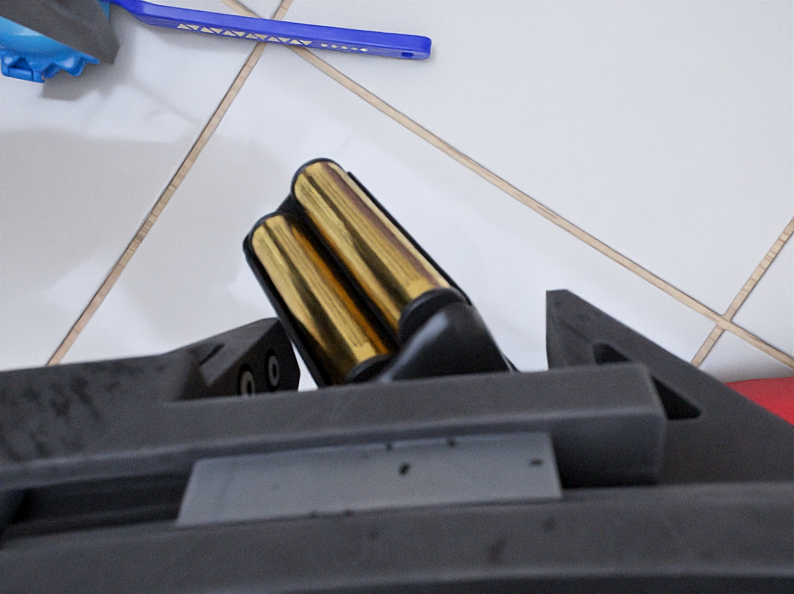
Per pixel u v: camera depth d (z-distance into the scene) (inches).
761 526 2.48
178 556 2.69
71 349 10.33
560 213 10.33
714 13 10.31
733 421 4.00
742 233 10.32
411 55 10.17
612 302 10.33
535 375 3.12
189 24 9.83
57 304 10.32
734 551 2.42
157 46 10.31
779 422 3.96
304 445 3.08
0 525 3.28
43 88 10.31
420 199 10.32
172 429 3.19
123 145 10.32
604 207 10.32
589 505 2.60
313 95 10.31
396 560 2.54
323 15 10.31
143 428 3.22
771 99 10.32
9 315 10.33
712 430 3.96
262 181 10.32
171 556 2.70
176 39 10.31
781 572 2.36
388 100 10.32
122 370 3.54
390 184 10.32
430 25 10.31
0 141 10.32
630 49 10.31
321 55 10.31
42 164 10.32
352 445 3.08
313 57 10.39
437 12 10.31
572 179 10.32
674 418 4.35
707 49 10.31
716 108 10.32
